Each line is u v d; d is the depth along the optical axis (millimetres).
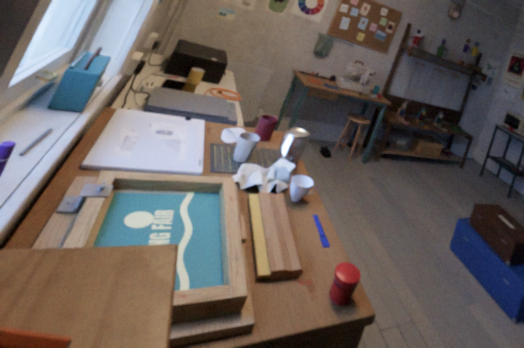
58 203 747
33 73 880
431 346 1678
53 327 127
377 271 2079
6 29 304
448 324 1862
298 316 709
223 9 3130
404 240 2515
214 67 2213
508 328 1996
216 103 1758
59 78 1085
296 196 1107
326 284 824
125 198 815
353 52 3992
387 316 1766
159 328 143
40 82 970
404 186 3450
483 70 5422
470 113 5339
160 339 139
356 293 831
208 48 2462
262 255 818
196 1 2995
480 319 1989
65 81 922
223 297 631
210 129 1386
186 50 2188
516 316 2062
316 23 3686
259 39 3348
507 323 2035
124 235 712
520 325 2058
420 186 3598
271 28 3407
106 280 154
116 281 155
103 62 1069
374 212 2746
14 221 721
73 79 933
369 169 3542
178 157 1081
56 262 152
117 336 133
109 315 140
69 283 145
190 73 2053
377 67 4213
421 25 4570
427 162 4438
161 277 166
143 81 1823
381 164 3795
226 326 613
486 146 5346
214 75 2217
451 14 4809
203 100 1731
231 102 1893
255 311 683
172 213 829
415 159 4379
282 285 772
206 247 768
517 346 1879
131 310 145
